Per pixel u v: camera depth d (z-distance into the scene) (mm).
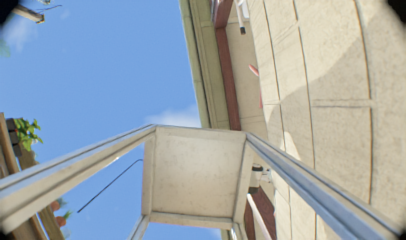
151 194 791
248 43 2119
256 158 2313
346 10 264
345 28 279
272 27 565
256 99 2211
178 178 800
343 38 290
